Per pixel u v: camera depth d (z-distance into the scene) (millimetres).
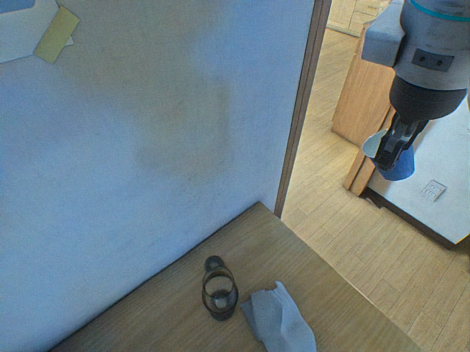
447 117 1213
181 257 588
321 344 465
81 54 236
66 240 350
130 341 475
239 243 609
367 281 1404
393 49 241
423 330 1234
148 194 404
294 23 396
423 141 1351
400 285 1384
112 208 371
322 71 3137
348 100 2045
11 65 208
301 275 553
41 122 247
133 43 261
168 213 467
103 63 253
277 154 615
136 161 351
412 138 327
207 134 413
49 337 449
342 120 2181
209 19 300
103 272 442
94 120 280
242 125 460
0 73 207
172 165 402
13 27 195
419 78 242
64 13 210
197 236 590
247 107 440
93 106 271
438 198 1430
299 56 452
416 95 270
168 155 384
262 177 633
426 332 1228
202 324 492
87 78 251
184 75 322
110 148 313
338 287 534
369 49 258
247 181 594
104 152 311
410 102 282
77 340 477
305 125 2390
